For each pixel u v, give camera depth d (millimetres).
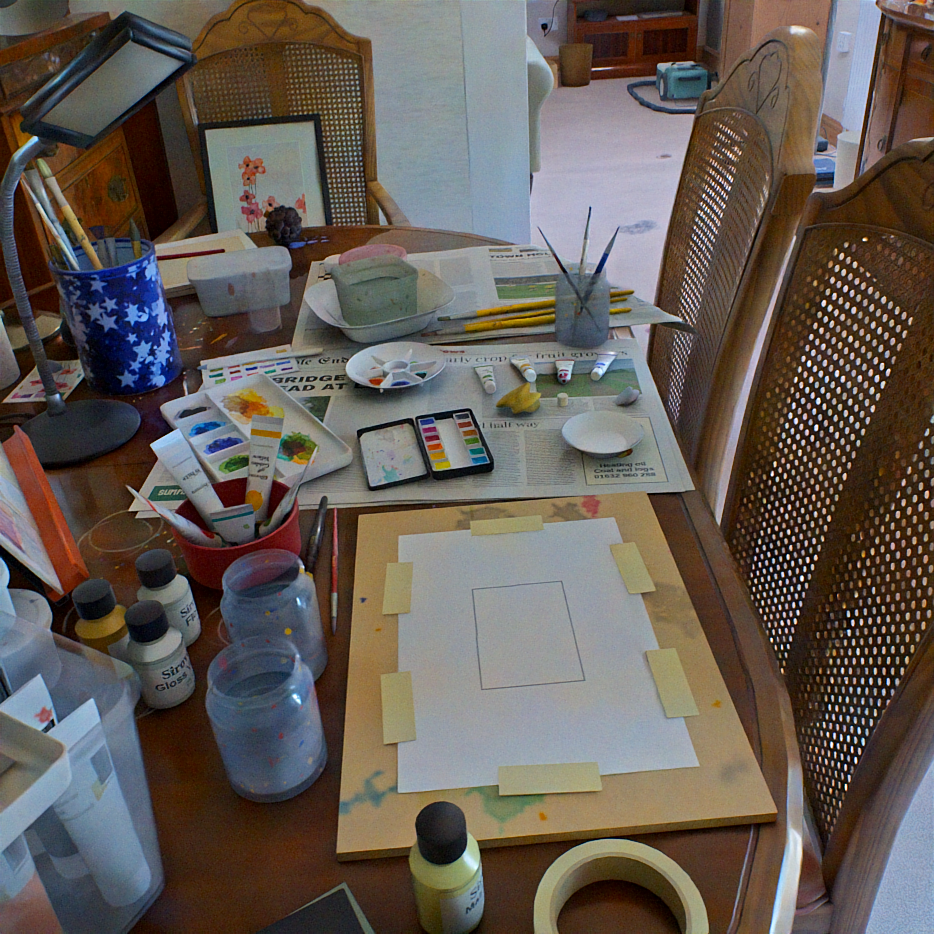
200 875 592
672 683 693
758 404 1061
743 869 573
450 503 934
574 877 558
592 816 601
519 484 952
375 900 570
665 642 734
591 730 661
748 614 768
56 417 1082
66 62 1843
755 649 734
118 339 1143
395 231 1698
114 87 796
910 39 2919
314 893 576
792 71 1121
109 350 1149
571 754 644
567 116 5815
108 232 1185
